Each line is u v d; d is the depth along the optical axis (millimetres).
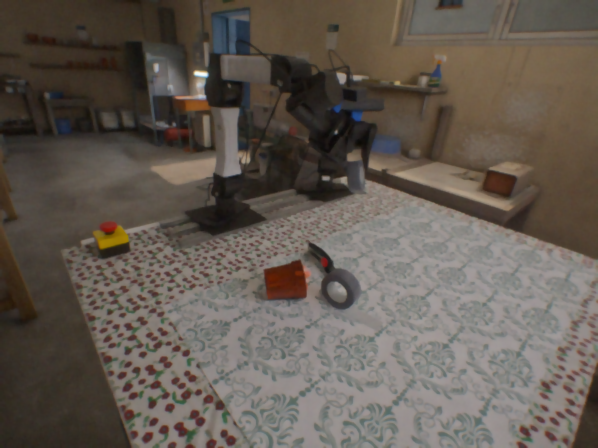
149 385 500
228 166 903
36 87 5741
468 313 702
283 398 491
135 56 5692
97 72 6254
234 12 4194
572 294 793
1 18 5145
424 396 512
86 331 1734
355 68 2985
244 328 620
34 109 5396
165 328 608
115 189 3608
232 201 984
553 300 766
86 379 1478
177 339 586
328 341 602
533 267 899
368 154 861
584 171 1951
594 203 1954
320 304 698
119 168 4296
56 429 1274
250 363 546
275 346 583
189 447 423
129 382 502
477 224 1148
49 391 1414
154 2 5619
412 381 536
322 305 695
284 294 670
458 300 740
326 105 626
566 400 523
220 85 792
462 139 2432
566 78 1905
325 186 1271
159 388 496
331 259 795
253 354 564
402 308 700
